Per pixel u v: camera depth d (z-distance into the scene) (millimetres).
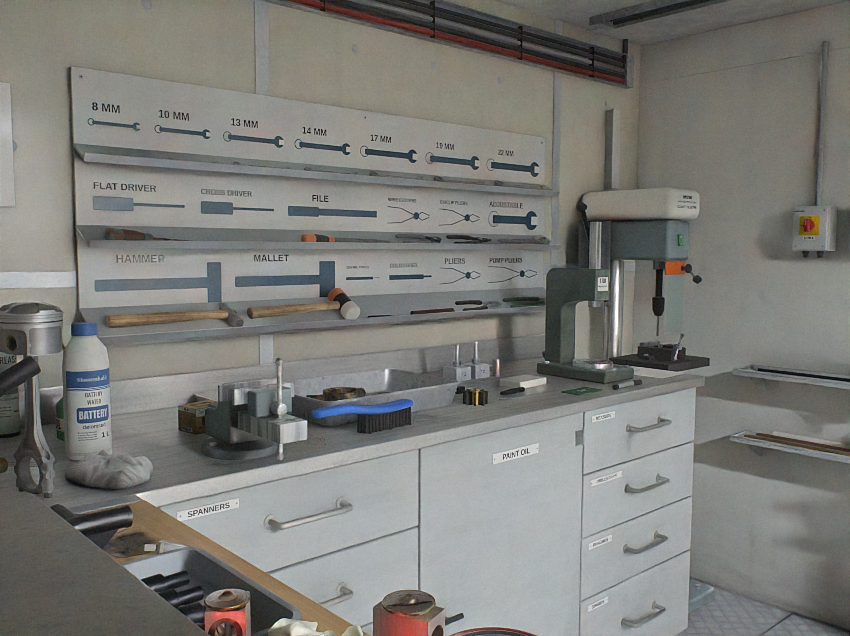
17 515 535
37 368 990
